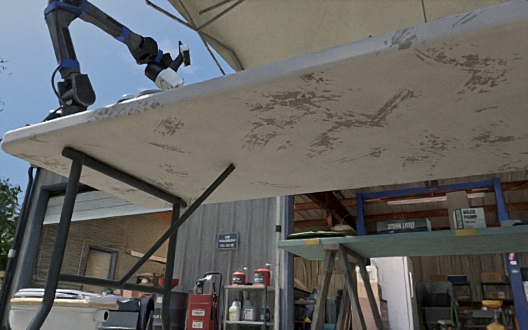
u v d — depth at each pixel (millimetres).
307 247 2373
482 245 2131
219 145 918
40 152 998
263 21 3141
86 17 1170
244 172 1074
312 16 3274
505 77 635
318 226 14863
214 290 5859
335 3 3231
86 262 10217
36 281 8845
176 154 977
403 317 7332
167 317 1184
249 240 6311
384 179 1084
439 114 750
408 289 7453
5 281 8605
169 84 1288
